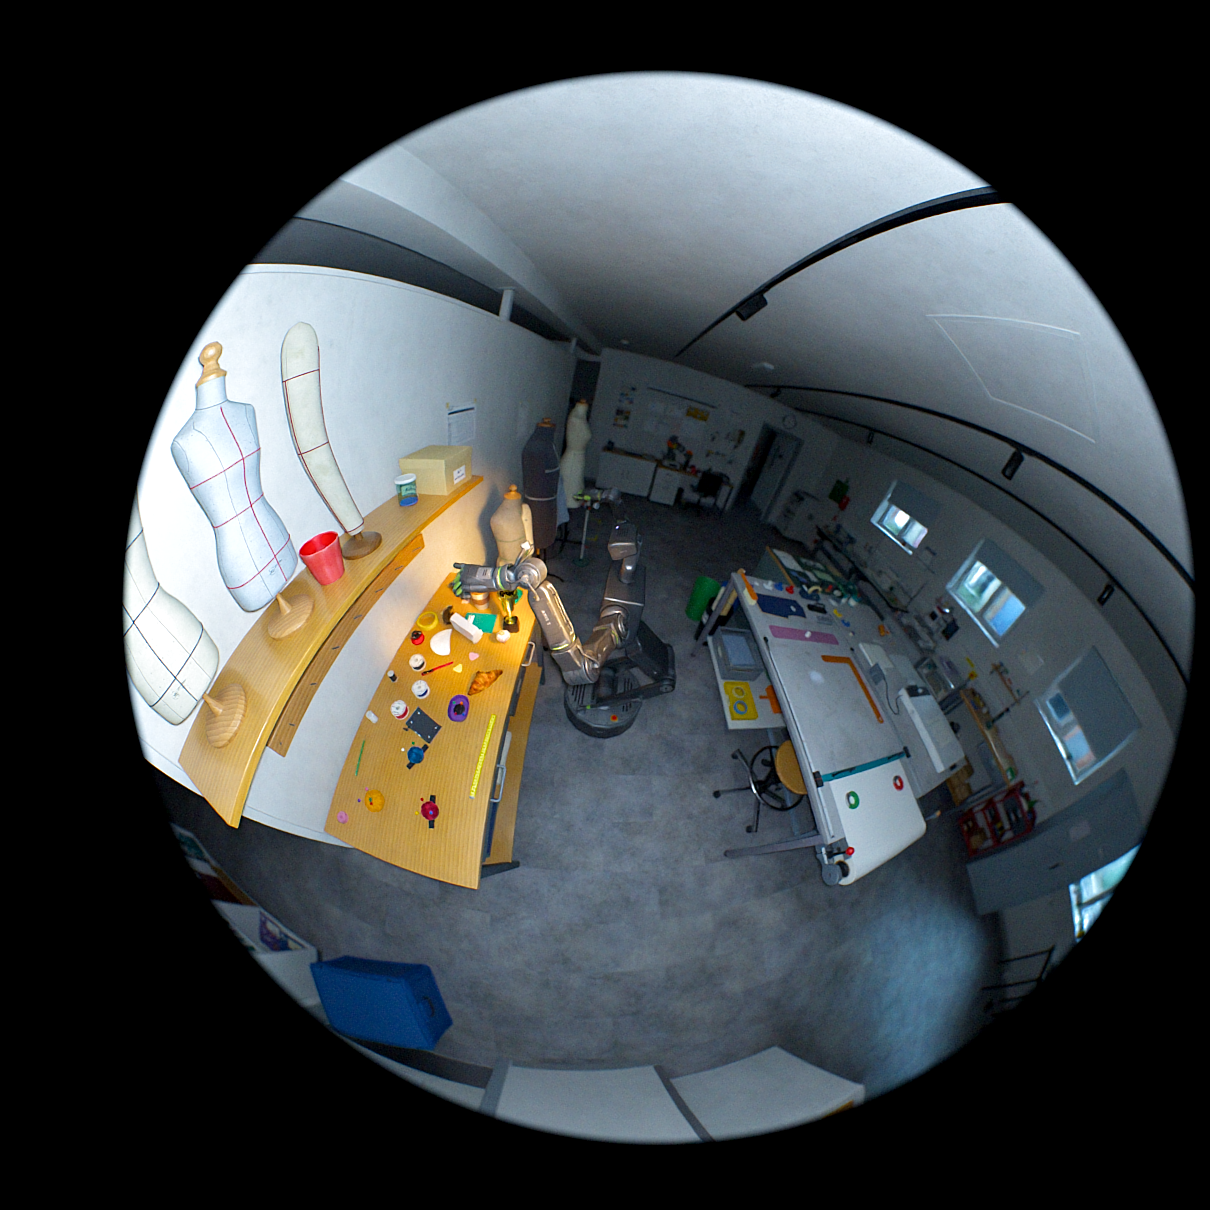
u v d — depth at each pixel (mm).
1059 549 842
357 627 622
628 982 651
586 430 2253
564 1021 387
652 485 4942
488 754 736
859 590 3934
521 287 813
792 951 824
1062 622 1036
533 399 1799
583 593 2755
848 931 886
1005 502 1265
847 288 476
